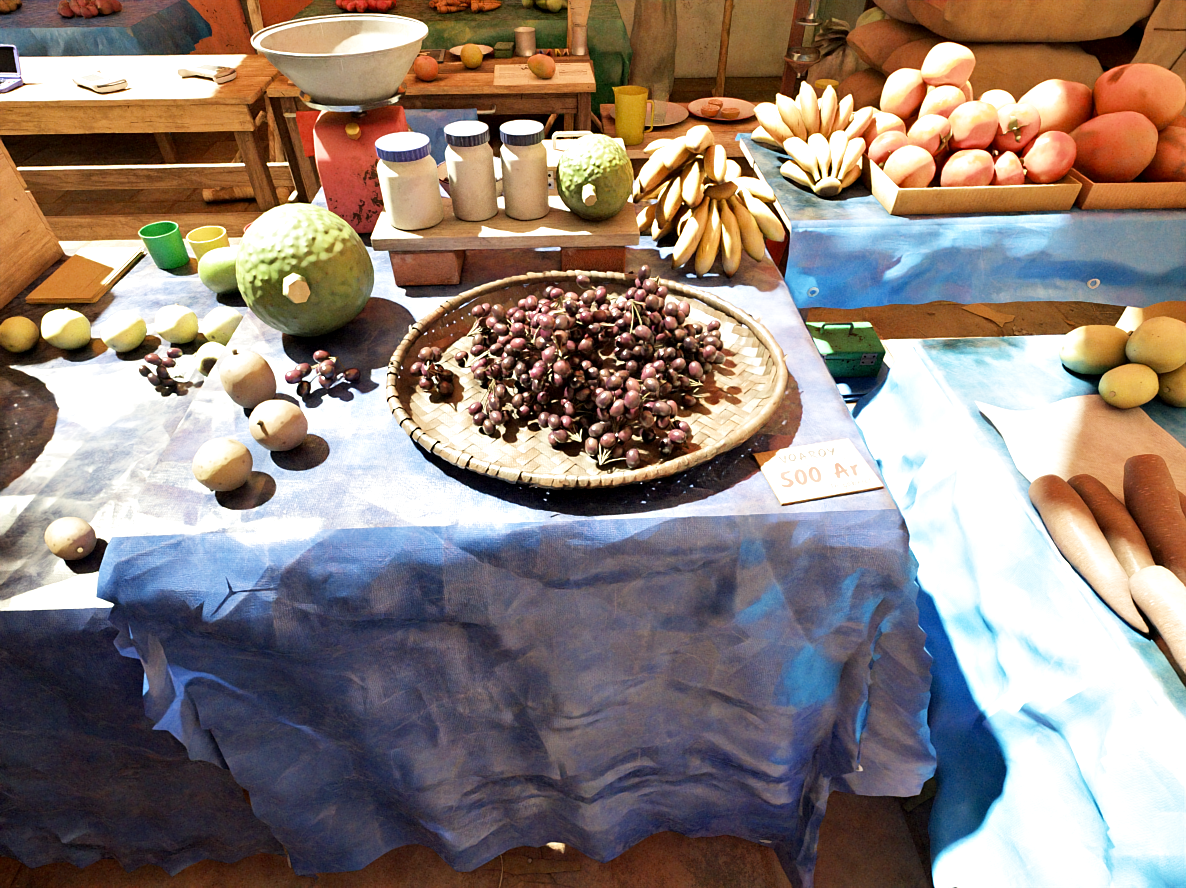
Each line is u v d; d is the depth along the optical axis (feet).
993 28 7.227
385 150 3.131
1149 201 3.888
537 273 3.331
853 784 3.356
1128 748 2.418
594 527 2.371
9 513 2.920
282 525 2.350
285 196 10.924
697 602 2.592
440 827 3.441
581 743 3.092
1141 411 3.461
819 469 2.531
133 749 3.003
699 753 3.307
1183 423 3.467
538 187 3.360
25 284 4.289
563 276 3.349
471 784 3.343
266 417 2.480
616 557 2.411
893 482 3.980
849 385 5.367
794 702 2.898
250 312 3.350
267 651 2.514
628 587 2.537
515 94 7.619
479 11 12.027
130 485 3.040
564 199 3.334
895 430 4.093
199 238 4.413
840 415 2.775
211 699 2.809
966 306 8.840
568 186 3.260
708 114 8.600
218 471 2.345
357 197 3.783
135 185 9.470
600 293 3.178
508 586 2.453
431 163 3.256
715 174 3.263
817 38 11.143
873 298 4.001
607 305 3.153
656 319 2.786
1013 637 3.011
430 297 3.451
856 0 15.837
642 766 3.320
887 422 4.148
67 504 2.958
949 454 3.531
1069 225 3.860
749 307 3.379
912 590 2.523
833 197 4.037
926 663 2.672
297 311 2.899
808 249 3.861
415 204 3.281
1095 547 2.705
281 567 2.344
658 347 3.111
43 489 3.023
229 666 2.698
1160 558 2.692
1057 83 4.291
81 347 3.794
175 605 2.365
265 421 2.479
